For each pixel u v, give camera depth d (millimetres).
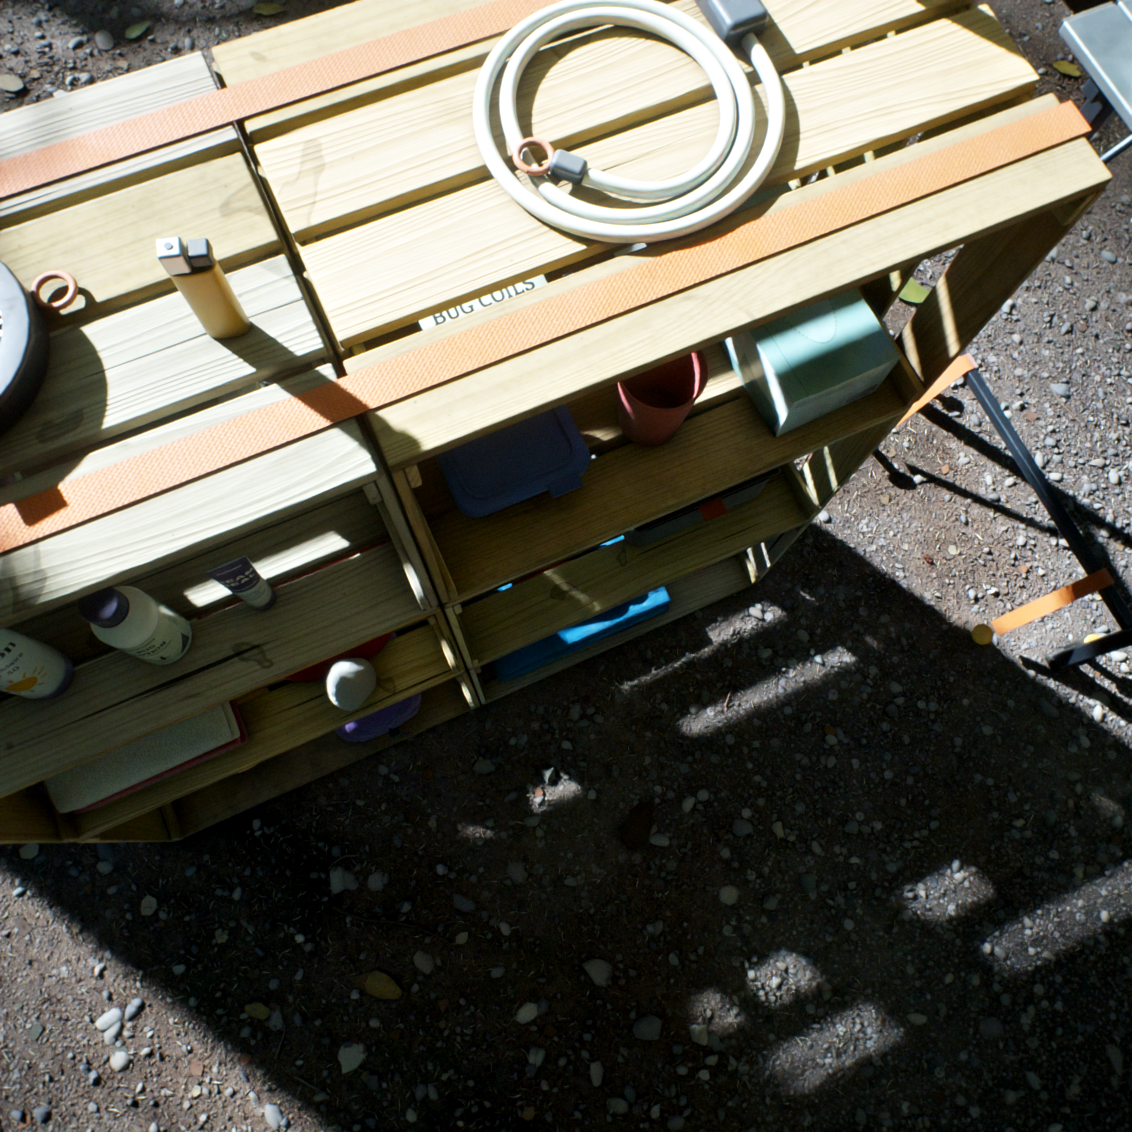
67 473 513
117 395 527
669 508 867
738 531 1208
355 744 1440
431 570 725
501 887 1405
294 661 809
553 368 542
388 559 837
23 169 564
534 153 589
